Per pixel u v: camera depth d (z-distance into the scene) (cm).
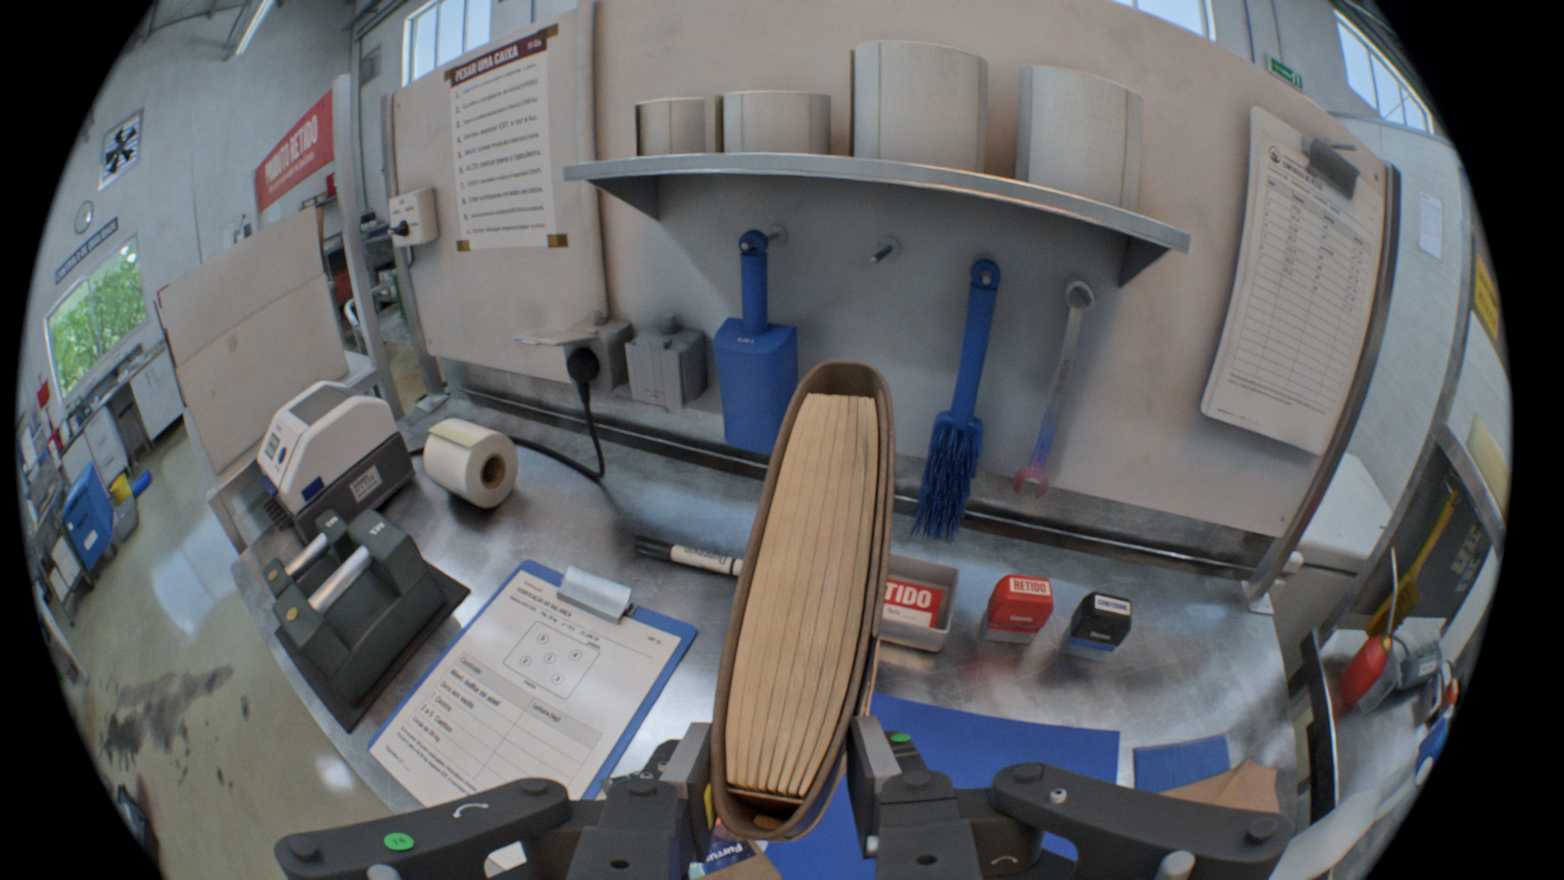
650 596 52.7
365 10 279.4
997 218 40.2
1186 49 22.1
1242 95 21.2
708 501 65.7
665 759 9.6
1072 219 37.1
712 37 39.6
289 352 63.5
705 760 9.1
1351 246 19.1
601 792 33.7
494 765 33.7
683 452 76.5
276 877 37.8
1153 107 27.6
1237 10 100.0
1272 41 95.7
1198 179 28.8
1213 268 32.2
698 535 60.6
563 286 62.5
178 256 218.6
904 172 29.4
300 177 67.3
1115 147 24.2
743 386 49.2
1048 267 40.4
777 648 11.8
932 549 58.0
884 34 34.5
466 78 49.9
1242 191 26.6
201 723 65.7
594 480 69.0
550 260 61.1
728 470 74.9
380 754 31.1
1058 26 27.6
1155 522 52.3
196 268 36.9
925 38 33.4
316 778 77.7
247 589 43.1
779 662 11.9
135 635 69.7
